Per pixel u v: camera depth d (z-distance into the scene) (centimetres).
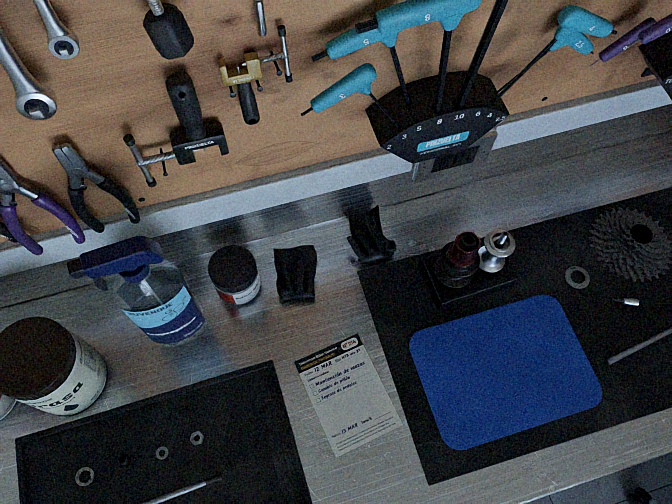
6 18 47.4
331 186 84.3
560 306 88.5
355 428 81.0
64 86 55.3
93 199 72.2
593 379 83.7
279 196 82.5
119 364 84.8
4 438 80.2
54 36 46.8
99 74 55.3
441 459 79.1
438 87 64.2
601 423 81.3
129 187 72.2
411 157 74.3
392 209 96.3
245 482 77.7
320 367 84.7
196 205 78.2
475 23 64.5
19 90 49.4
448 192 97.8
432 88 69.6
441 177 93.3
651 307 88.8
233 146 71.2
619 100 87.1
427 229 94.7
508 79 75.9
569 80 80.4
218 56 57.7
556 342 86.1
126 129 63.0
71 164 62.5
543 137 91.6
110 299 89.1
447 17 54.0
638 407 82.3
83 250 79.7
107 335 86.6
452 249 79.3
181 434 80.3
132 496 76.8
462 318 87.6
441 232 94.5
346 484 77.9
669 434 81.0
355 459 79.3
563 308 88.7
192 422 81.0
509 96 79.5
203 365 84.8
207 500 76.7
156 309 71.4
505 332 86.7
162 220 78.9
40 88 50.2
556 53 74.0
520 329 86.9
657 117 97.3
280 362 85.0
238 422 81.0
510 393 82.8
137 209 73.1
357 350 85.9
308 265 90.9
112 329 87.0
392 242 91.4
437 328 86.9
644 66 83.0
